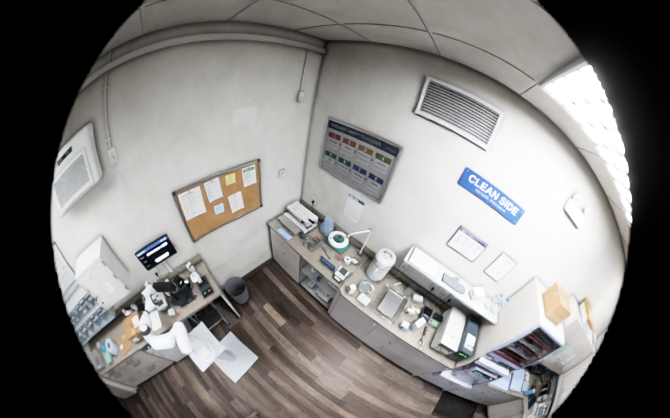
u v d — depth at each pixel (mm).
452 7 220
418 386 1596
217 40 598
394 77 1120
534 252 881
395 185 1571
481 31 268
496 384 851
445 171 1232
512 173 871
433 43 642
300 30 932
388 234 1852
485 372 927
